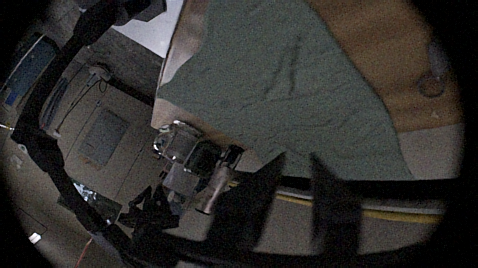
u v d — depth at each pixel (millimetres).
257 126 398
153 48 602
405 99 153
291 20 141
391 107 176
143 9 377
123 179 3176
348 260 61
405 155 205
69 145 2867
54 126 2769
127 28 525
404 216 228
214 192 559
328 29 133
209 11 163
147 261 73
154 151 3258
